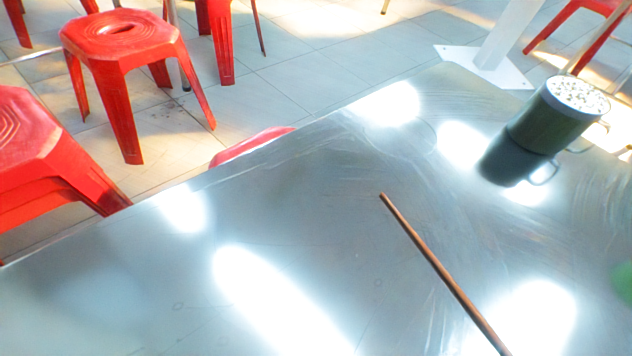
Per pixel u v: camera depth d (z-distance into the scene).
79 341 0.266
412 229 0.375
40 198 0.651
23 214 0.646
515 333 0.323
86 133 1.293
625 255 0.403
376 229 0.375
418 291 0.336
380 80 1.801
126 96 1.034
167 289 0.302
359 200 0.396
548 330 0.330
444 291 0.340
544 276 0.368
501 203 0.425
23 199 0.622
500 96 0.578
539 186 0.455
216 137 1.379
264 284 0.318
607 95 1.691
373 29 2.143
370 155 0.444
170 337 0.278
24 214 0.648
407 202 0.404
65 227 1.050
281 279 0.324
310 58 1.833
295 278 0.326
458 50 2.114
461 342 0.311
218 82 1.597
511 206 0.425
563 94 0.432
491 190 0.437
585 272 0.379
